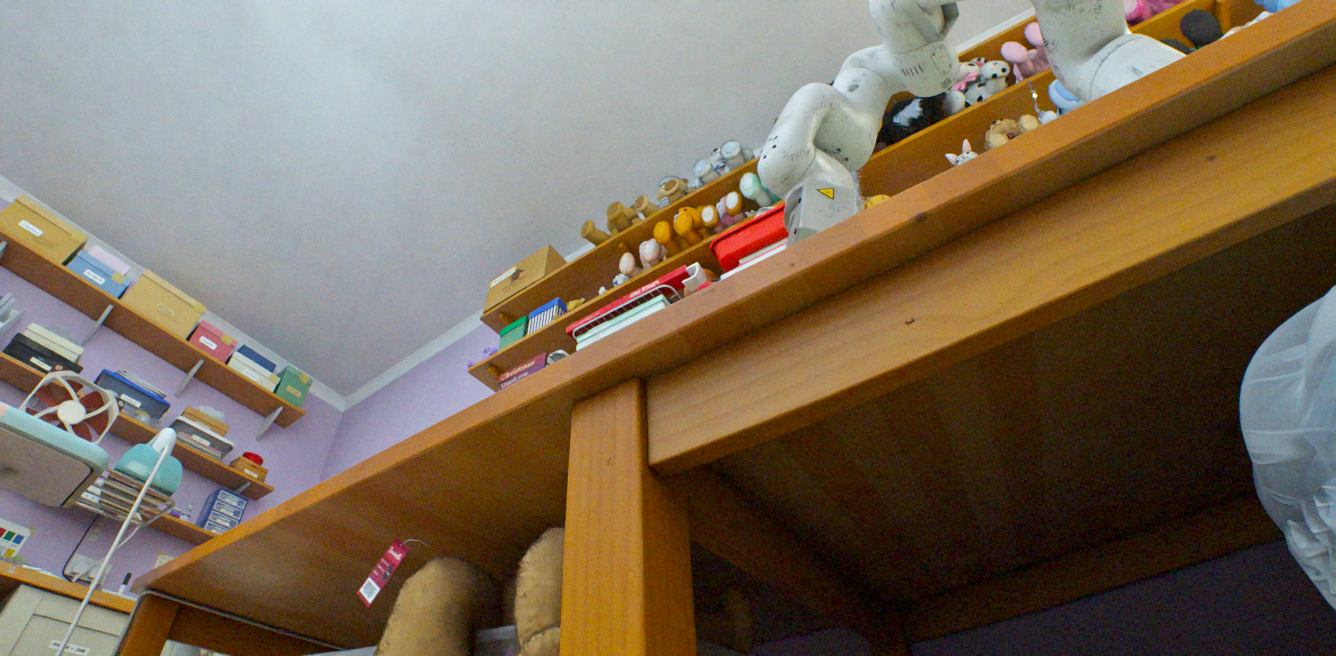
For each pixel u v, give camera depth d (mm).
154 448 895
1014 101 1317
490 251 2484
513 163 2159
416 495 563
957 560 799
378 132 2009
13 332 1866
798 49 1843
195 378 2501
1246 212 229
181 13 1591
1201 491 689
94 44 1624
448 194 2246
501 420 462
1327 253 342
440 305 2716
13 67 1640
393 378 3019
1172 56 389
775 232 1468
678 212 1788
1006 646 864
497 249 2478
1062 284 272
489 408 472
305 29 1687
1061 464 578
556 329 1927
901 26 589
